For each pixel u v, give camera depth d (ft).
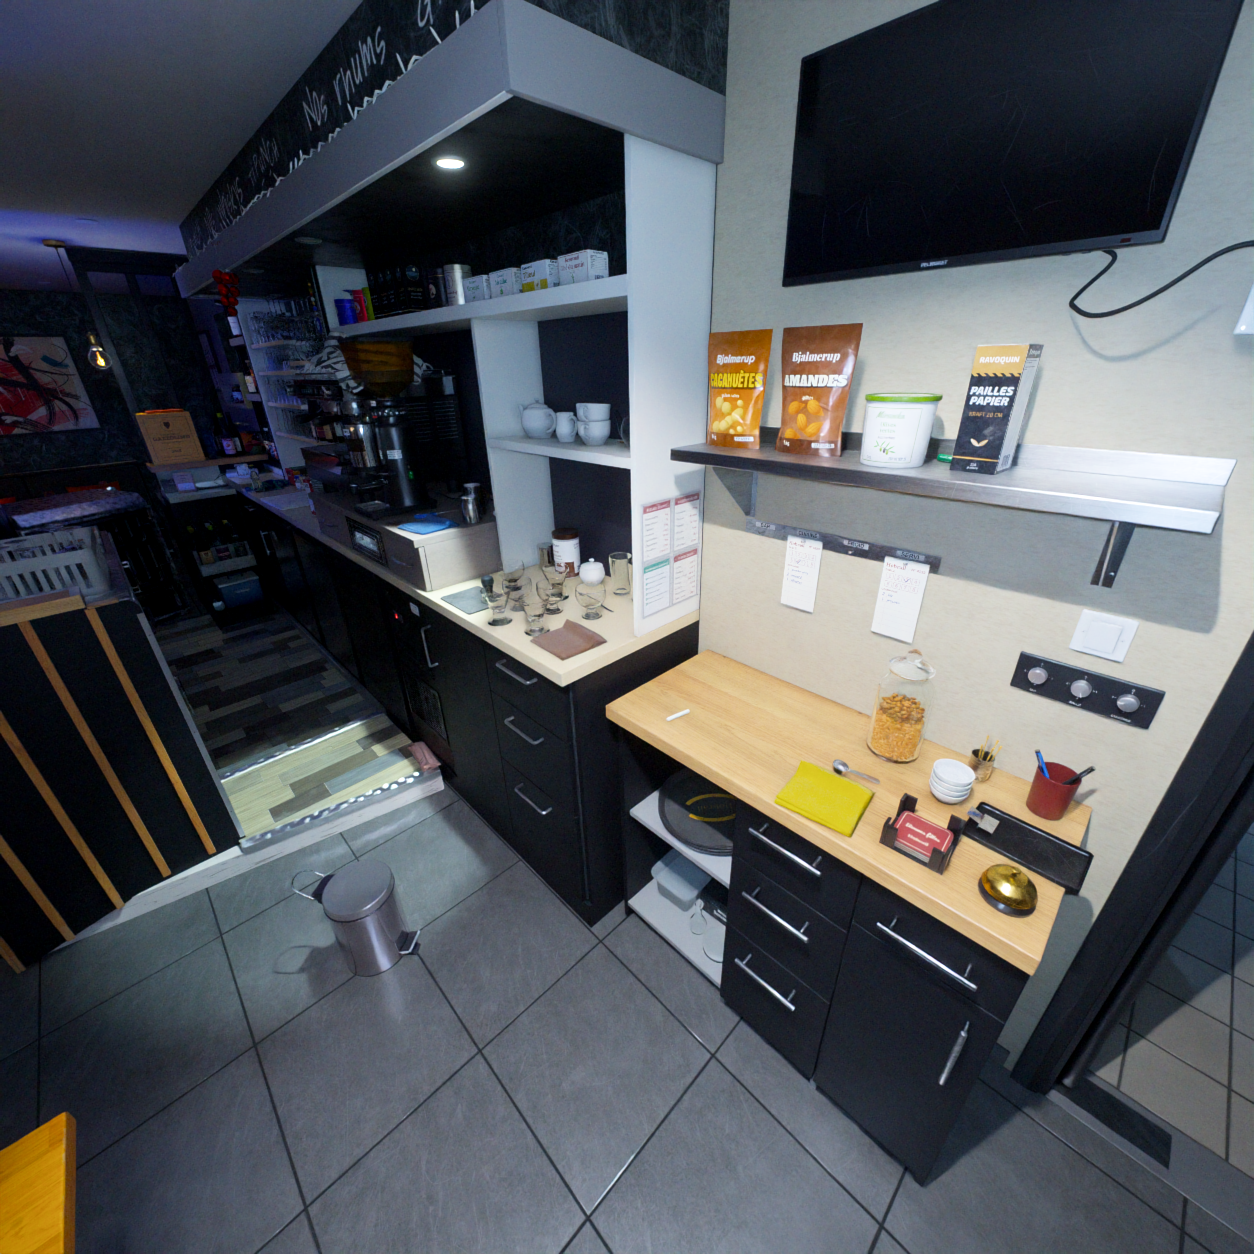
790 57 3.481
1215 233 2.494
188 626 13.595
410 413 7.225
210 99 5.213
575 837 5.523
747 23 3.593
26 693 5.084
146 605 13.422
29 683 5.078
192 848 6.507
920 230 3.142
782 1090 4.671
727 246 4.192
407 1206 4.065
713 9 3.556
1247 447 2.635
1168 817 3.298
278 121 5.452
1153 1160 4.188
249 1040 5.110
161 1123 4.545
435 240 6.379
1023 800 3.689
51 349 16.392
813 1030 4.330
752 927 4.470
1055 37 2.529
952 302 3.294
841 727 4.471
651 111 3.462
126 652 5.516
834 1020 4.107
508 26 2.750
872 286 3.573
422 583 6.227
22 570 6.278
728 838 5.068
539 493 6.715
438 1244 3.883
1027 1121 4.432
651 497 4.635
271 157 5.849
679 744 4.321
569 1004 5.347
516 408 6.147
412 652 7.487
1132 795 3.444
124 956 5.875
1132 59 2.388
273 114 5.483
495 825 7.289
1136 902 3.572
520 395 6.133
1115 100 2.462
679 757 4.303
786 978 4.364
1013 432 3.048
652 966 5.668
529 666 4.881
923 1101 3.710
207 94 5.117
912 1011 3.522
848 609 4.450
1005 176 2.809
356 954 5.460
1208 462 2.730
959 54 2.782
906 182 3.116
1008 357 2.860
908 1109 3.841
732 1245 3.847
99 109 5.326
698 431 4.800
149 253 11.662
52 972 5.727
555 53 2.949
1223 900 6.172
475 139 3.576
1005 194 2.832
